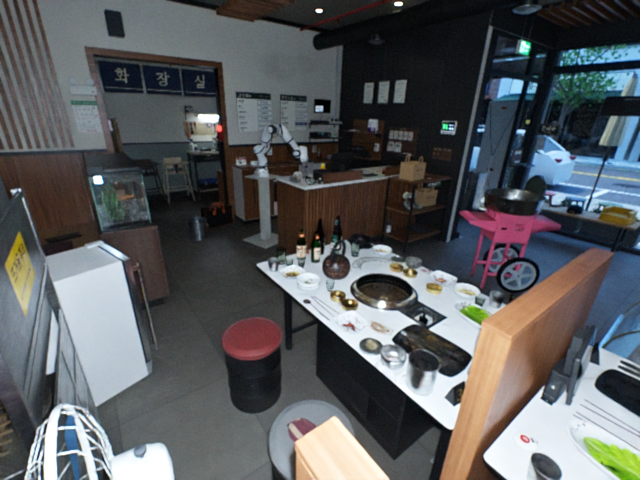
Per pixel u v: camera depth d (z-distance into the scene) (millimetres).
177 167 5839
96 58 4993
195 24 3916
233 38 4222
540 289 983
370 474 464
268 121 4872
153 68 3843
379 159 5051
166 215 5229
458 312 1515
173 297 2944
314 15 4252
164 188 6138
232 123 4576
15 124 3260
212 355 2258
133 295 1836
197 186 6110
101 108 3625
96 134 3688
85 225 3833
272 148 5081
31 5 3068
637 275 3612
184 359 2215
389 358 1251
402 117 4565
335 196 3637
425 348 1318
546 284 1014
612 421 1023
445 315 1552
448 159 4105
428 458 1615
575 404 1084
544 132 4620
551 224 2910
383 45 4577
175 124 5955
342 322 1462
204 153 5971
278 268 1976
